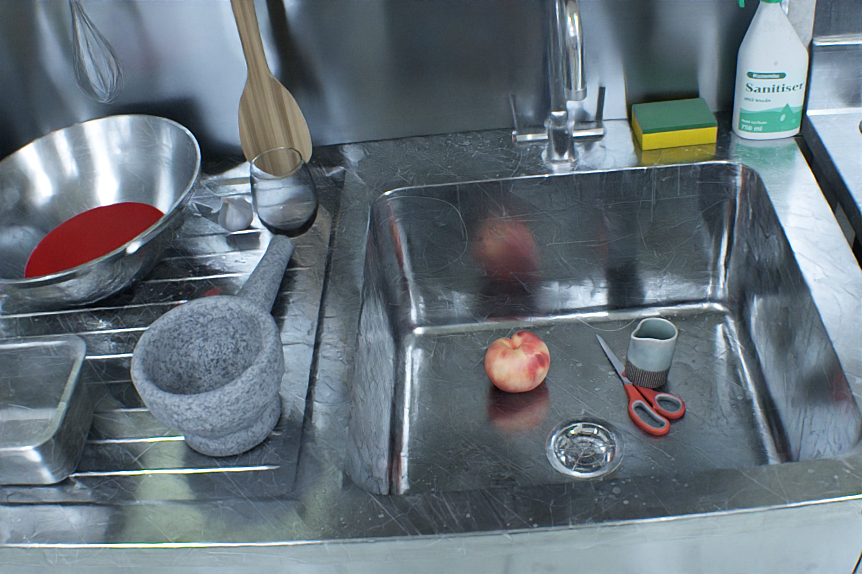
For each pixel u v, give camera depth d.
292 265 1.176
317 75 1.288
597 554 0.902
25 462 0.894
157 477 0.938
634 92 1.301
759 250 1.223
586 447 1.240
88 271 1.013
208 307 0.967
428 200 1.277
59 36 1.238
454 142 1.334
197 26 1.233
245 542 0.858
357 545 0.852
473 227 1.309
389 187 1.268
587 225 1.305
